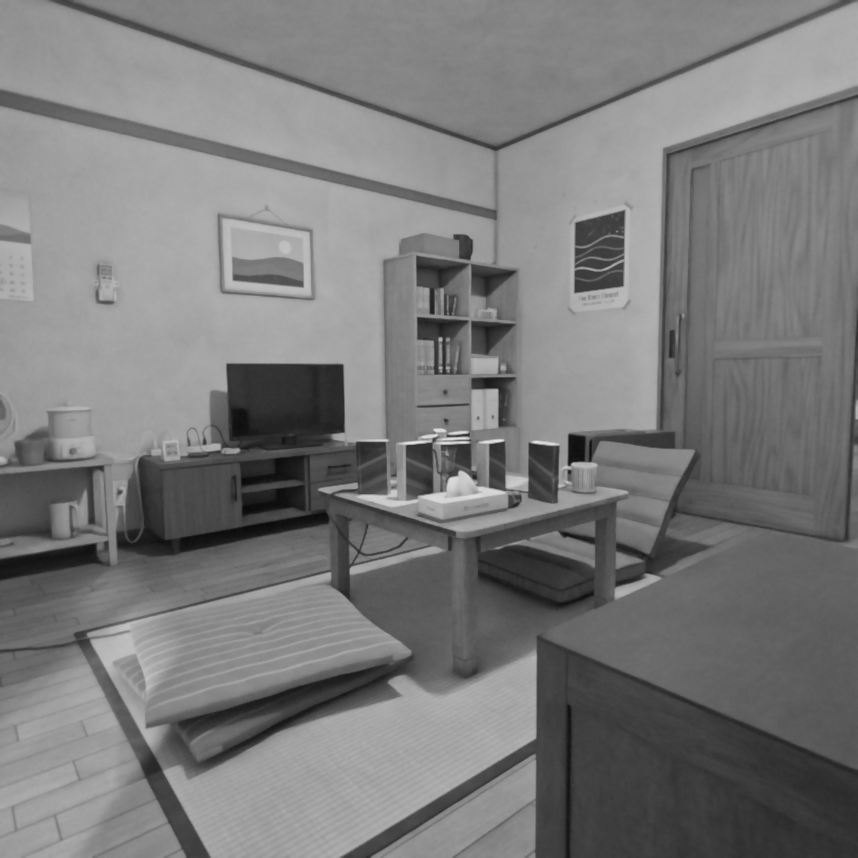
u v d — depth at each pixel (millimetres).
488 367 3918
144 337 2789
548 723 417
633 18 2672
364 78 3188
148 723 1150
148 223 2770
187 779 1147
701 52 2960
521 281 4075
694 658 385
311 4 2550
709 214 3078
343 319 3472
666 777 354
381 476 1868
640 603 478
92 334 2650
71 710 1396
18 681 1532
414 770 1167
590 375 3687
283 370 3022
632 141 3370
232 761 1200
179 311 2882
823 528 2762
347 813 1054
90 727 1327
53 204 2527
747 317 2968
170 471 2531
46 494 2575
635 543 2315
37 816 1059
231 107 2983
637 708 362
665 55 2985
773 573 546
